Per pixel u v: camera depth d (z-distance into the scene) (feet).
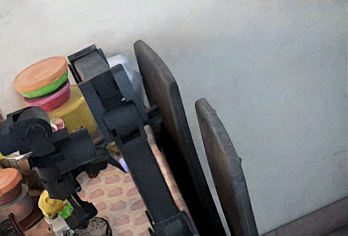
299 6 8.339
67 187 5.236
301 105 8.756
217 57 8.375
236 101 8.596
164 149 8.479
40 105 7.505
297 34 8.448
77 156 5.057
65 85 7.547
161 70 7.025
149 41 8.177
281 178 9.038
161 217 5.257
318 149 8.992
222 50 8.357
